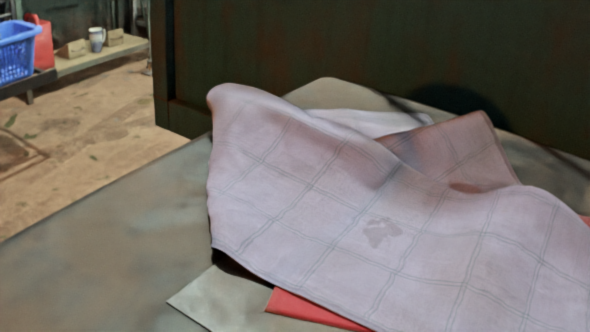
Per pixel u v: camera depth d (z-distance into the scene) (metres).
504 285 0.248
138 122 2.334
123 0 3.224
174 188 0.335
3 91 1.573
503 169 0.364
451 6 0.522
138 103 2.530
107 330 0.222
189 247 0.283
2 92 1.571
